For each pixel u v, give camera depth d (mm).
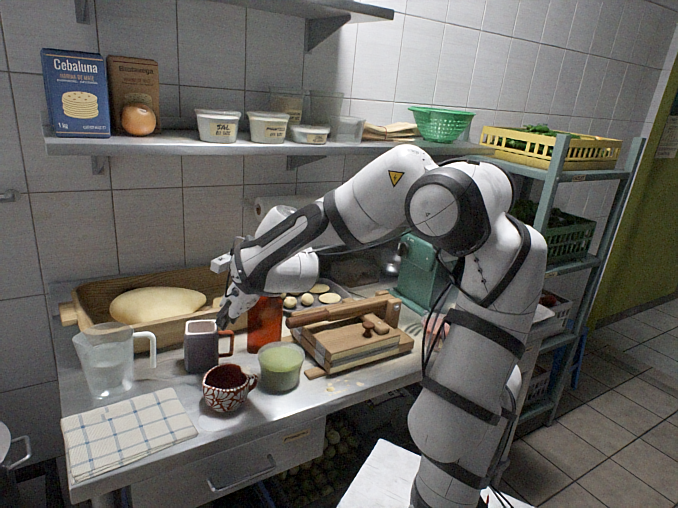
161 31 1229
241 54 1363
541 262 599
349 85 1596
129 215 1354
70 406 987
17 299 1273
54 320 1298
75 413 969
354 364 1197
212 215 1495
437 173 574
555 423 2422
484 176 603
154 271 1434
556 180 1619
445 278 1636
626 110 2626
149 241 1414
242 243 848
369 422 1900
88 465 840
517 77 2040
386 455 1046
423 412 649
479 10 1789
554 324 1577
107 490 840
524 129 1975
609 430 2410
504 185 641
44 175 1202
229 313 1019
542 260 599
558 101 2259
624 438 2363
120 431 927
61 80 973
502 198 627
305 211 742
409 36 1658
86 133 1031
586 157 1846
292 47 1439
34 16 1078
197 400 1043
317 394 1103
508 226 609
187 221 1456
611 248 3045
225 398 983
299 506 1473
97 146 995
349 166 1720
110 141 1030
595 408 2575
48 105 1069
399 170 660
